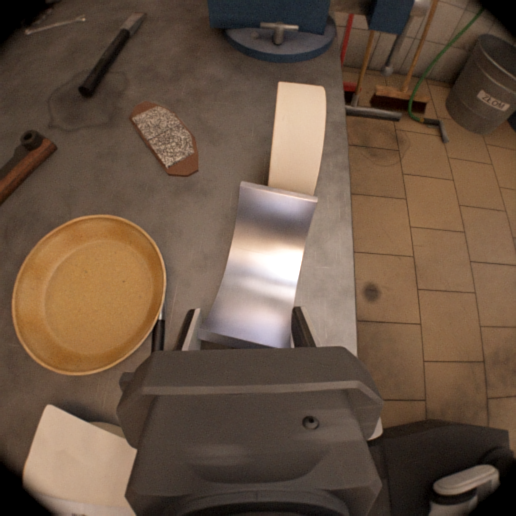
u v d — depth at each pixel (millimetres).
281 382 117
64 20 439
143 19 422
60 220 298
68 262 277
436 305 1173
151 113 343
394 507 769
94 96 364
